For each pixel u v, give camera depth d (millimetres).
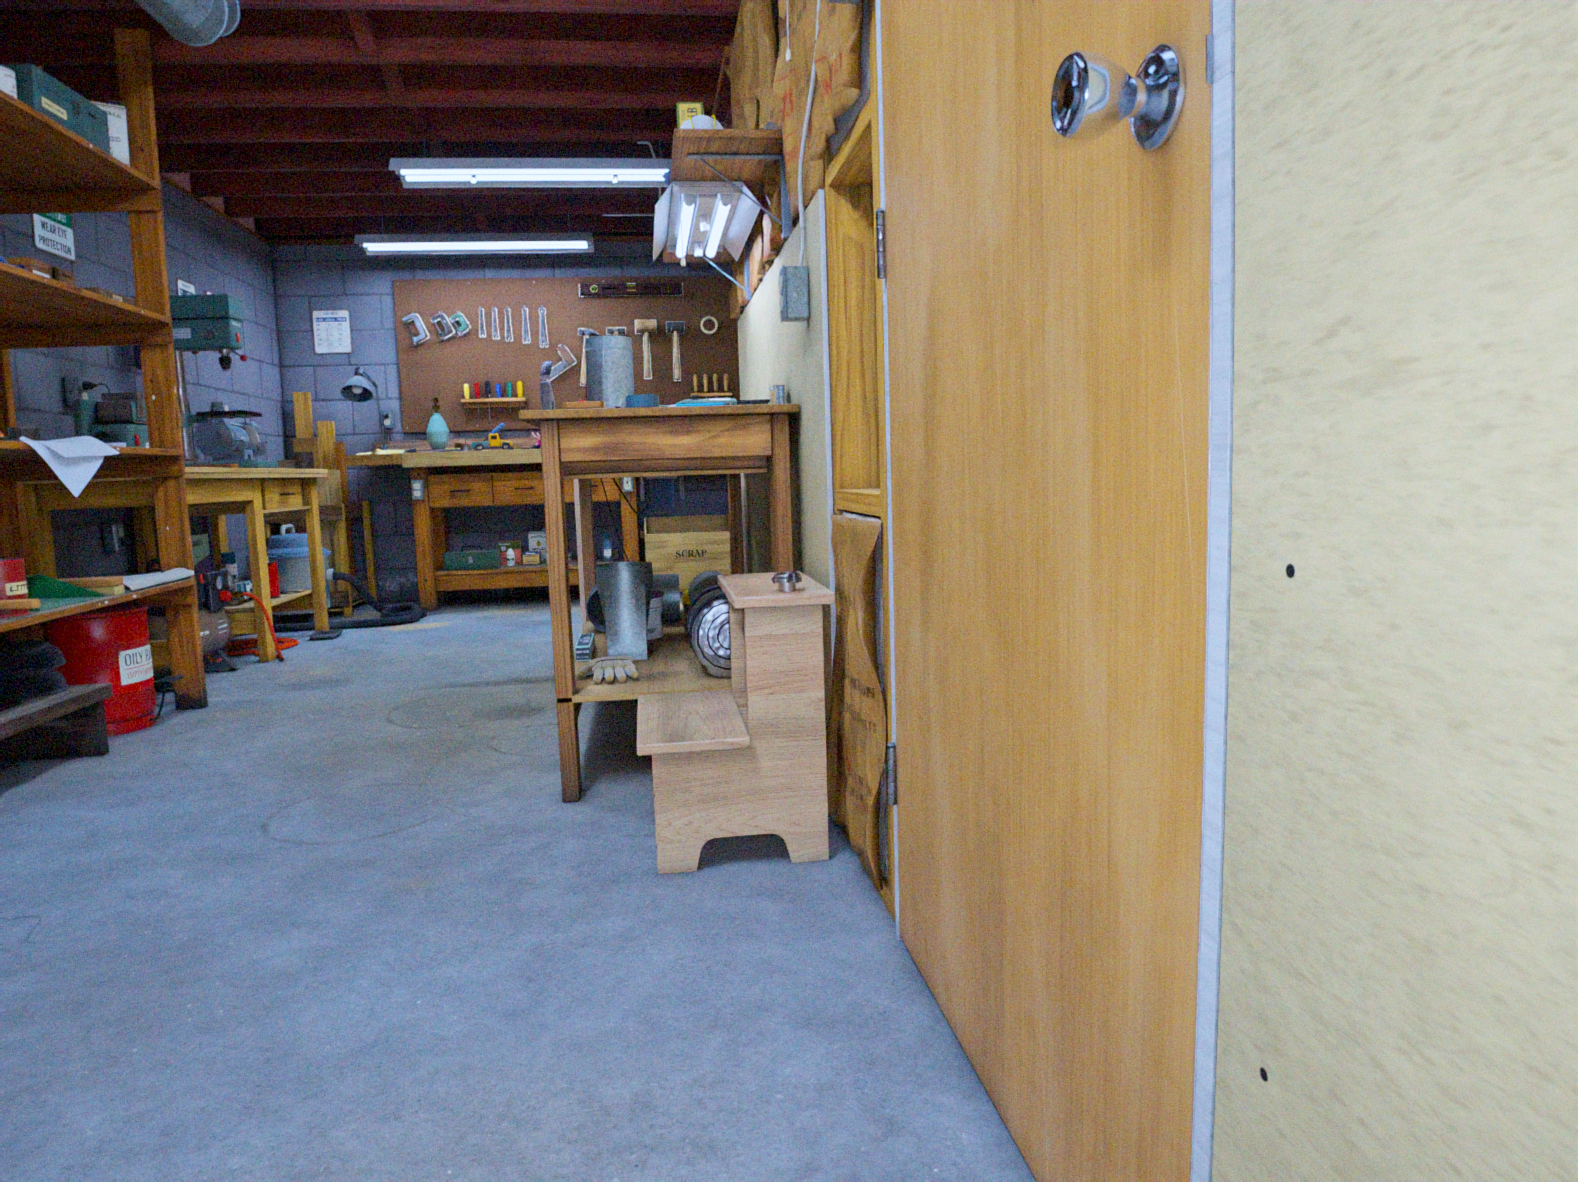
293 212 5180
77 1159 1039
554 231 5771
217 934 1579
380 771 2467
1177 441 647
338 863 1870
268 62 3283
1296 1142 543
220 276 4939
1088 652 797
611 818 2080
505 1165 1025
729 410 2115
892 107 1302
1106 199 726
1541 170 366
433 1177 1008
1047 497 864
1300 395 515
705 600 2383
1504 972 400
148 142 3020
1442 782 431
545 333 5893
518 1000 1358
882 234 1370
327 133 4052
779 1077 1166
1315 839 519
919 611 1296
